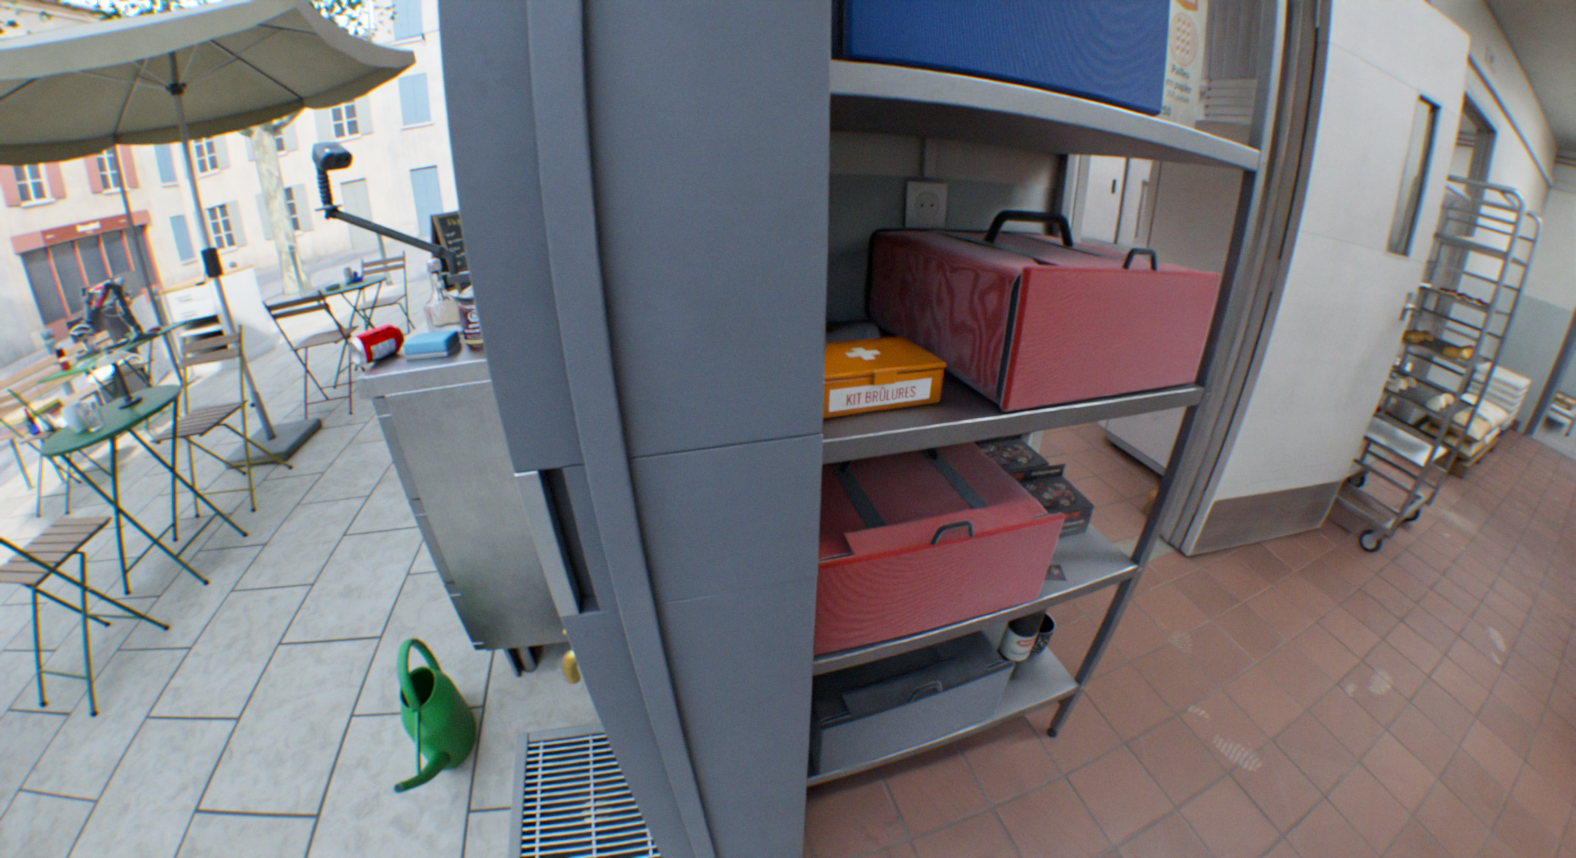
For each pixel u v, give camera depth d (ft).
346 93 8.103
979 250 2.261
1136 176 8.642
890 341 2.242
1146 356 2.114
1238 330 4.608
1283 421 4.773
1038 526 2.375
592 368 0.922
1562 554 4.299
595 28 0.703
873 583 2.257
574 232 0.810
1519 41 3.550
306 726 3.486
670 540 1.181
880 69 1.318
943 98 1.396
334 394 10.358
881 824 3.244
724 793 1.771
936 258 2.280
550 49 0.671
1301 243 3.804
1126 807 3.120
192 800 2.580
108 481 6.663
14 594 3.749
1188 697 3.890
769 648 1.436
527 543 3.691
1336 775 2.878
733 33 0.761
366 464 7.572
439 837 2.921
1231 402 4.844
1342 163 3.434
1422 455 4.802
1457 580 4.439
